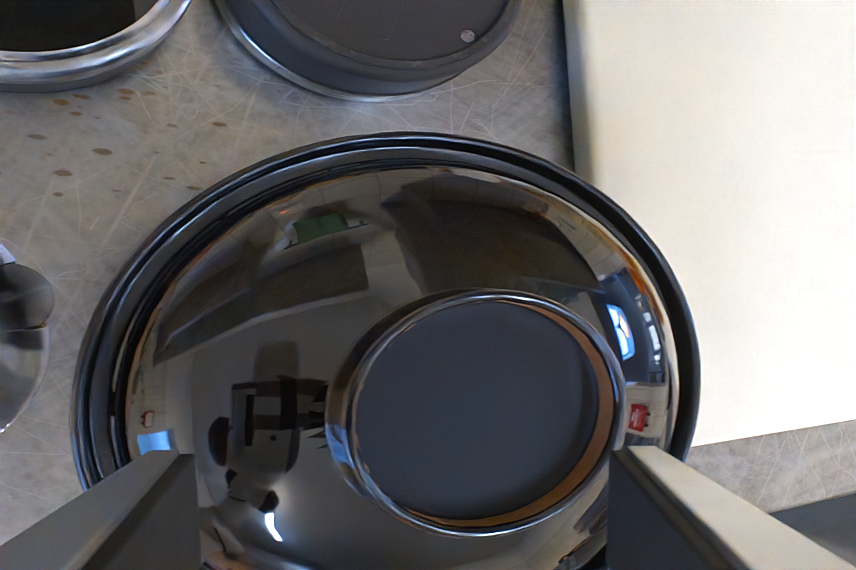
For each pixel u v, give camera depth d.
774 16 0.259
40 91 0.185
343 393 0.123
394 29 0.196
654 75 0.242
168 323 0.129
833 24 0.269
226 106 0.207
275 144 0.212
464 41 0.203
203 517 0.128
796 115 0.263
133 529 0.073
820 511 0.907
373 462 0.129
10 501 0.189
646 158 0.241
